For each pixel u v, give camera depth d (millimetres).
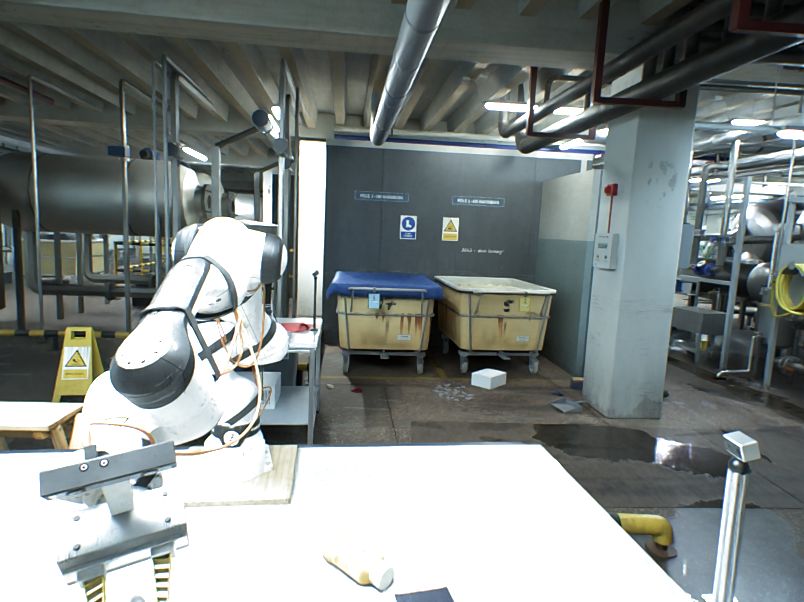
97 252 11949
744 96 5854
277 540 1067
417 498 1256
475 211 6729
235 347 1234
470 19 3723
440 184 6638
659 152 4152
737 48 2792
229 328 1248
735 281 6104
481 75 6003
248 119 7925
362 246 6646
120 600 887
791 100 5806
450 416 4287
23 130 10629
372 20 3659
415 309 5277
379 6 3652
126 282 6015
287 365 4429
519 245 6846
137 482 627
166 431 690
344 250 6631
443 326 6317
